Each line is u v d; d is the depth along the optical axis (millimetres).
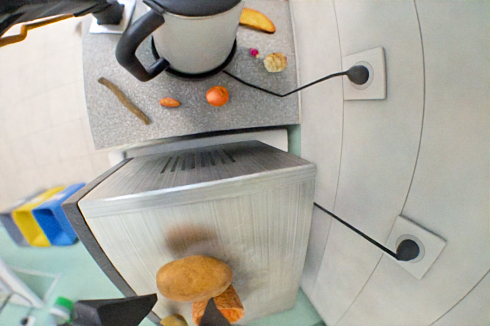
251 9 298
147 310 119
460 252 107
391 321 185
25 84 649
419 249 159
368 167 257
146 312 116
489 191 81
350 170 299
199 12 126
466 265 95
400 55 153
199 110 358
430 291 134
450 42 87
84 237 167
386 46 167
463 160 110
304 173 229
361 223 283
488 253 72
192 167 255
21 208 582
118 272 199
